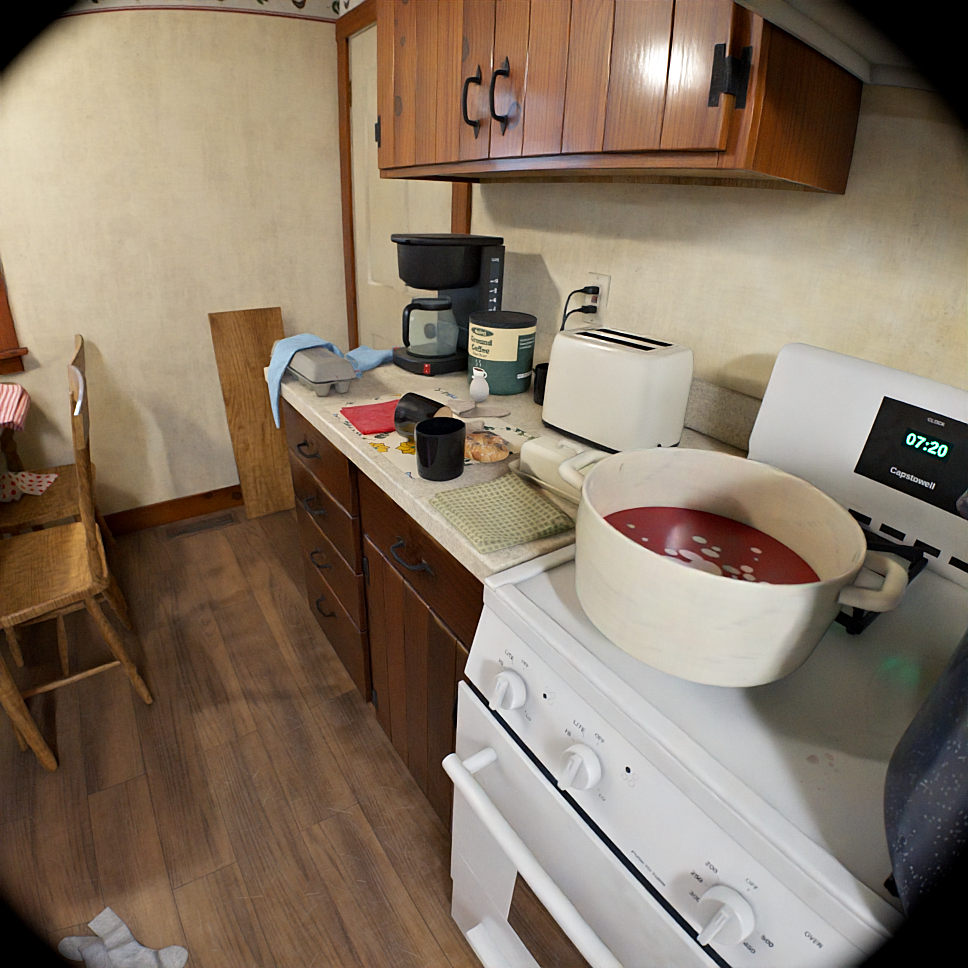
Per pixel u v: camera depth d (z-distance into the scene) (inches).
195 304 82.05
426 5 38.25
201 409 89.28
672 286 41.75
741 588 15.44
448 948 39.34
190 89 68.95
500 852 27.69
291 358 48.76
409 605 38.54
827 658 20.95
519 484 31.51
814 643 17.31
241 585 79.26
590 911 21.20
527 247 54.43
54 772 50.04
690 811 16.89
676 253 40.67
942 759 11.09
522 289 56.63
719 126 23.26
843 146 27.59
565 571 25.92
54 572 51.92
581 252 48.67
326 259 90.48
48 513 62.03
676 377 34.89
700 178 36.98
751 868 15.08
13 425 56.09
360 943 39.34
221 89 71.09
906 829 11.63
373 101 73.77
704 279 39.29
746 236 35.69
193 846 45.30
